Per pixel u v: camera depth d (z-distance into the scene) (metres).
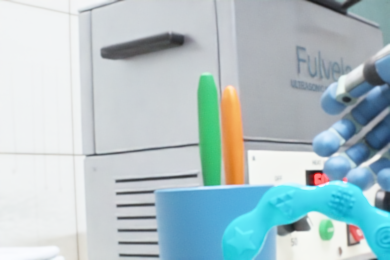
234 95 0.490
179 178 0.639
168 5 0.655
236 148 0.483
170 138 0.647
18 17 0.910
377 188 0.809
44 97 0.935
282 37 0.671
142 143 0.668
